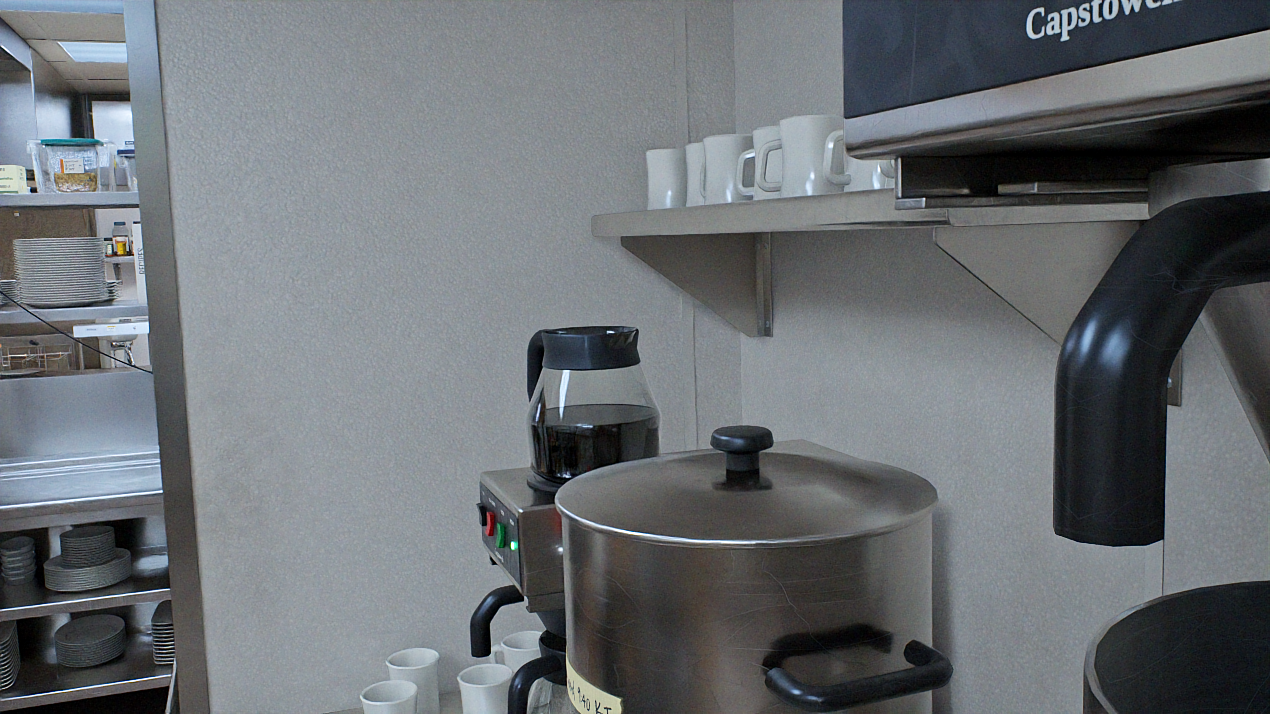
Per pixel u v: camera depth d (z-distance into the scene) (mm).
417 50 1710
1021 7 293
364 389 1732
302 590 1729
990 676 1328
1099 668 374
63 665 3820
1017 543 1264
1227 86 236
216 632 1692
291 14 1645
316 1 1655
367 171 1702
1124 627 395
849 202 1025
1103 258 1014
